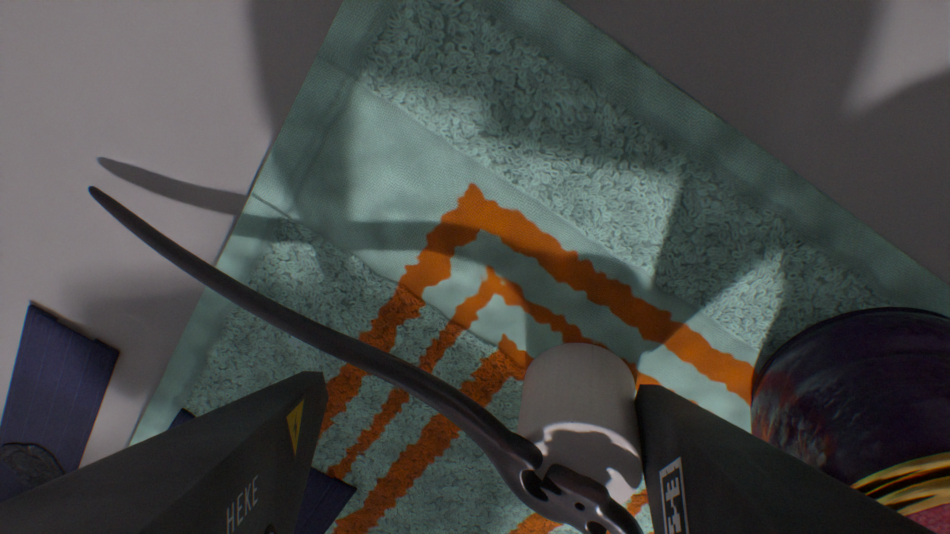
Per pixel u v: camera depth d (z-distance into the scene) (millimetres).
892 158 142
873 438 125
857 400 134
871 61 134
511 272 167
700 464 113
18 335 214
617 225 156
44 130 174
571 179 152
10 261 199
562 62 140
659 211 153
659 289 163
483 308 174
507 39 139
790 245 152
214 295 187
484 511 212
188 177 174
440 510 215
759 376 168
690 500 117
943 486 107
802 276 155
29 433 235
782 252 153
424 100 149
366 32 143
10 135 177
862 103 138
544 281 167
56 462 241
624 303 166
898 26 130
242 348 195
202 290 192
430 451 203
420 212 163
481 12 137
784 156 146
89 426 228
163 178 175
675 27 137
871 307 155
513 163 153
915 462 112
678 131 143
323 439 209
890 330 144
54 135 174
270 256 177
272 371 198
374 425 202
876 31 131
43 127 174
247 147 167
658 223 154
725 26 135
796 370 152
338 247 172
